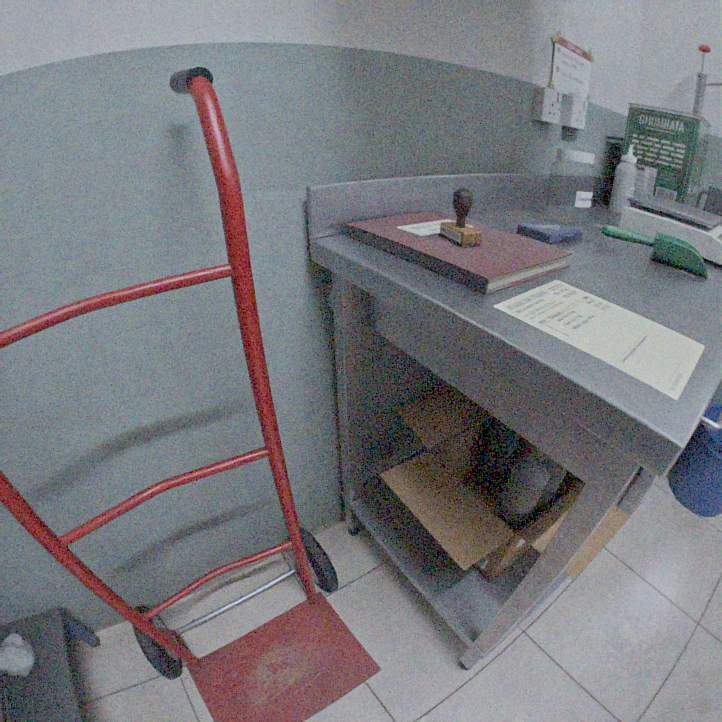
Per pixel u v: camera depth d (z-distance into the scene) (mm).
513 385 456
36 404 494
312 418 866
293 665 762
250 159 527
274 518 963
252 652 782
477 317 388
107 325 518
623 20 810
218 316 623
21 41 270
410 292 451
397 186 662
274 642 809
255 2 403
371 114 594
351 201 627
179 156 468
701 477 997
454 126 698
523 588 472
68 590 673
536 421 440
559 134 888
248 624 851
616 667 689
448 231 536
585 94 861
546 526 651
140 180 453
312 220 605
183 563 850
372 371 905
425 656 787
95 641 725
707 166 924
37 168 364
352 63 528
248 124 498
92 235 449
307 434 881
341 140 591
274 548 702
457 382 546
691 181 849
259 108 494
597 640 763
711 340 354
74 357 506
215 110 329
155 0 336
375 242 576
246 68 452
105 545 687
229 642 805
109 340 530
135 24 341
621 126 1050
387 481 749
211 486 788
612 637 761
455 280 466
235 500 850
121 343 544
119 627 792
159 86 403
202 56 412
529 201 895
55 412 519
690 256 534
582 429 384
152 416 632
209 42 406
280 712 661
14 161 341
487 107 717
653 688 615
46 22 276
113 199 444
